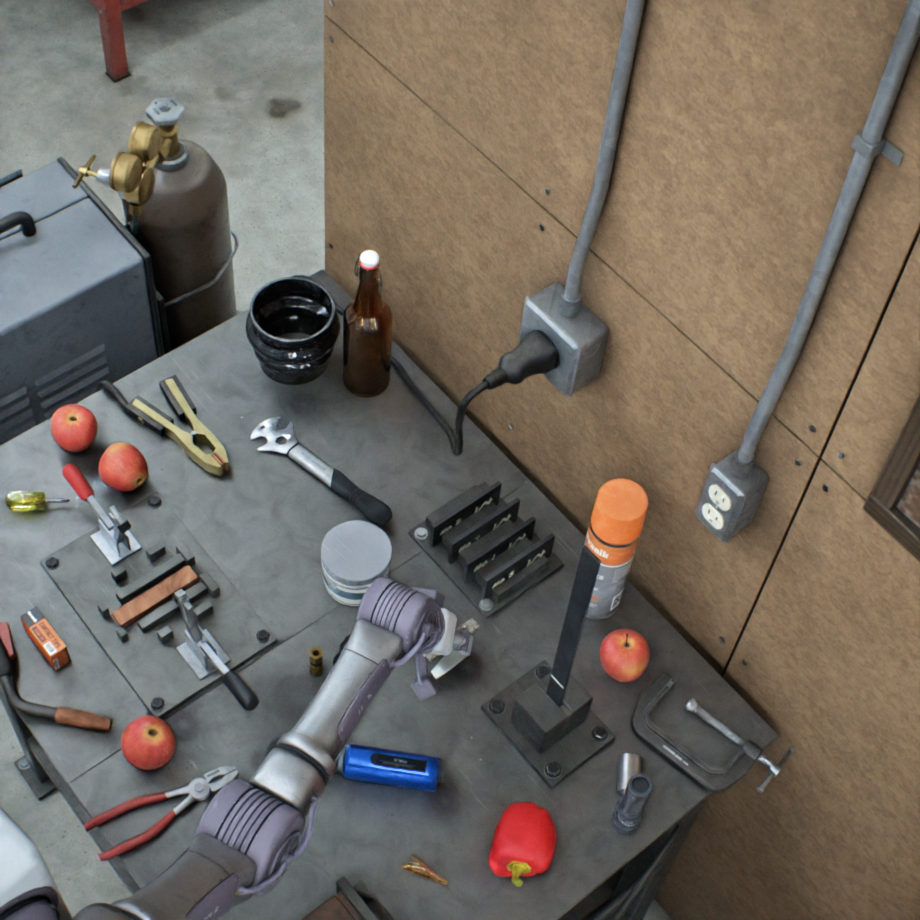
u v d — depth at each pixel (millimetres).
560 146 1721
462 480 2112
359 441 2138
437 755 1868
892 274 1392
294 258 3479
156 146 2285
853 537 1647
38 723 1852
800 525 1718
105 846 2430
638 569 2082
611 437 1961
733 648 1984
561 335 1823
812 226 1448
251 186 3606
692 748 1897
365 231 2233
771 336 1587
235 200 3575
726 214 1544
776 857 2183
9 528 2013
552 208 1800
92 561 1984
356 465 2114
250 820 1488
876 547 1622
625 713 1920
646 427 1880
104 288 2301
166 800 1806
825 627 1780
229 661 1912
